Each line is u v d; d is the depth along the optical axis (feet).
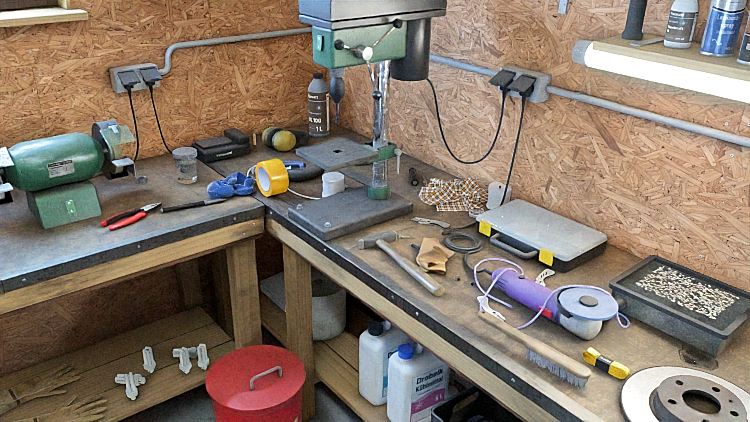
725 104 4.959
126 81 7.115
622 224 5.957
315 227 6.111
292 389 6.544
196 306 8.908
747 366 4.530
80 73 7.111
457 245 6.044
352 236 6.172
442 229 6.331
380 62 6.057
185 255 6.412
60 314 7.965
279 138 7.997
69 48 6.952
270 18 8.289
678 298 4.934
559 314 4.818
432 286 5.264
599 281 5.511
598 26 5.624
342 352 8.041
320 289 8.112
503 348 4.669
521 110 6.242
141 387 7.417
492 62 6.672
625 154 5.743
